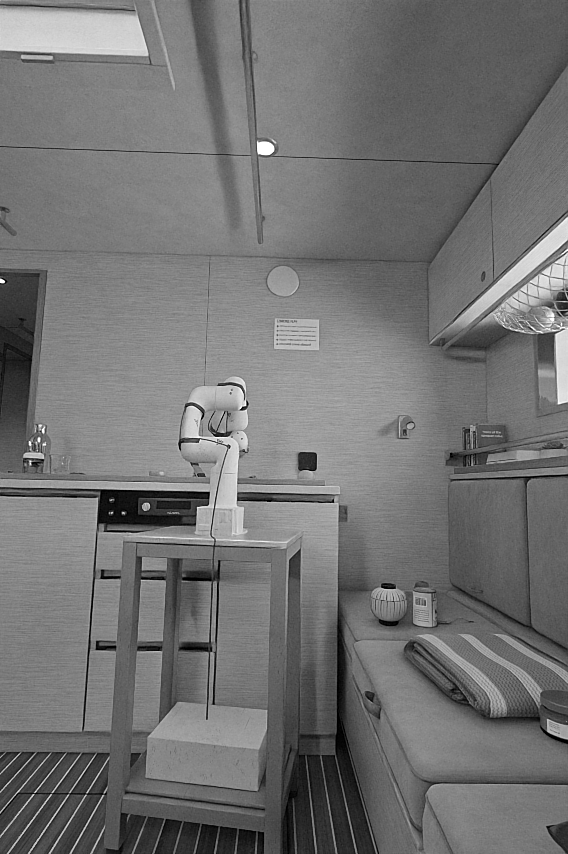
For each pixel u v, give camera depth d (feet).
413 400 7.131
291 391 7.107
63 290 7.219
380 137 4.803
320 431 7.043
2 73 4.003
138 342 7.146
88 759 5.137
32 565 5.331
